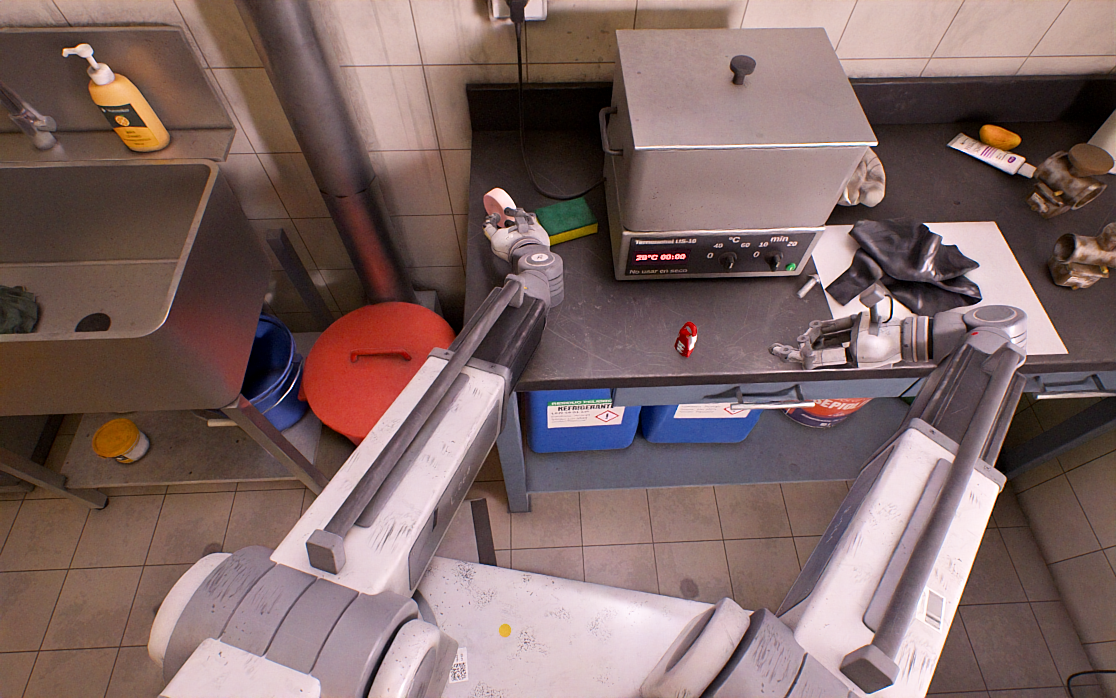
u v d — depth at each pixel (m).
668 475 1.570
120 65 1.055
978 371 0.617
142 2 1.007
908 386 1.096
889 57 1.161
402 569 0.442
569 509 1.702
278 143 1.267
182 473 1.558
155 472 1.558
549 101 1.189
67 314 1.267
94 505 1.648
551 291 0.825
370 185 1.237
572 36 1.094
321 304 1.652
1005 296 1.043
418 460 0.498
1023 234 1.120
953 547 0.456
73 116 1.138
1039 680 1.498
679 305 1.023
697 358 0.970
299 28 0.928
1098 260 1.001
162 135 1.129
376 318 1.469
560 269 0.821
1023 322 0.684
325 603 0.383
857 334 0.783
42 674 1.471
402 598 0.410
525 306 0.721
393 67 1.130
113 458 1.527
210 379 1.092
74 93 1.097
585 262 1.069
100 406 1.136
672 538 1.664
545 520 1.685
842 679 0.374
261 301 1.289
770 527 1.684
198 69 1.068
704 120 0.812
